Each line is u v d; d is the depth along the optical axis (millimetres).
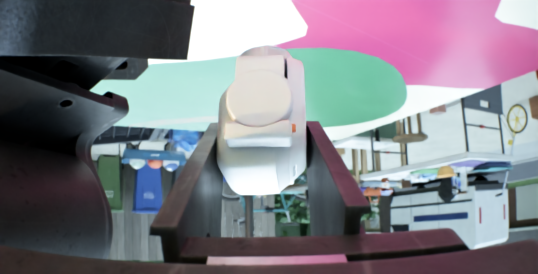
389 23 417
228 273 54
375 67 551
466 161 2374
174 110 755
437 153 6942
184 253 66
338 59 524
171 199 74
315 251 66
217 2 375
